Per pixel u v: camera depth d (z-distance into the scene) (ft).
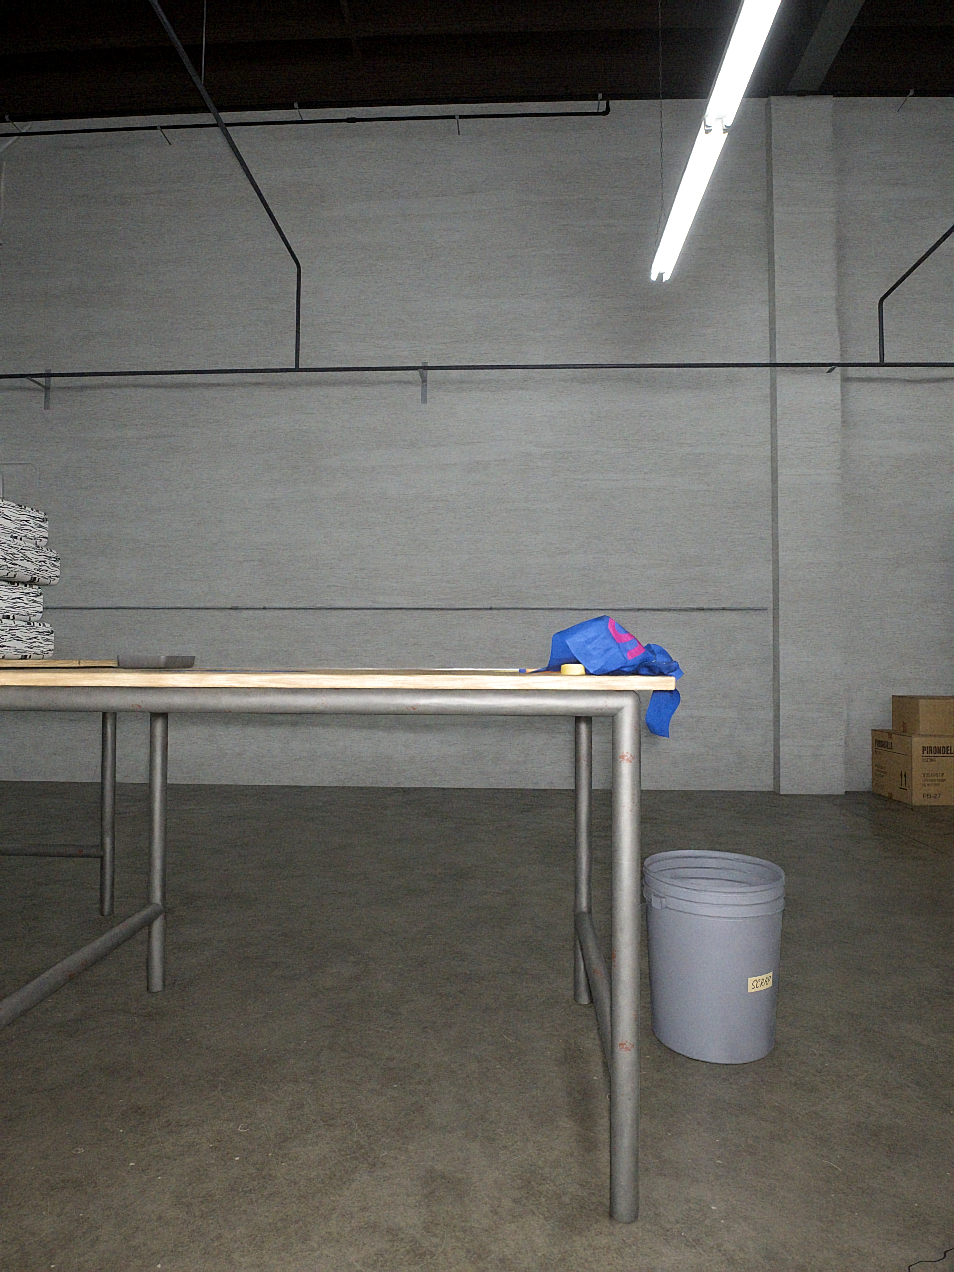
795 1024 5.497
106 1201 3.624
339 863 9.904
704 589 15.862
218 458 16.403
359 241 16.415
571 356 16.135
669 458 15.977
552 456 16.087
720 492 15.909
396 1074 4.819
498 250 16.275
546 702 3.607
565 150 16.279
